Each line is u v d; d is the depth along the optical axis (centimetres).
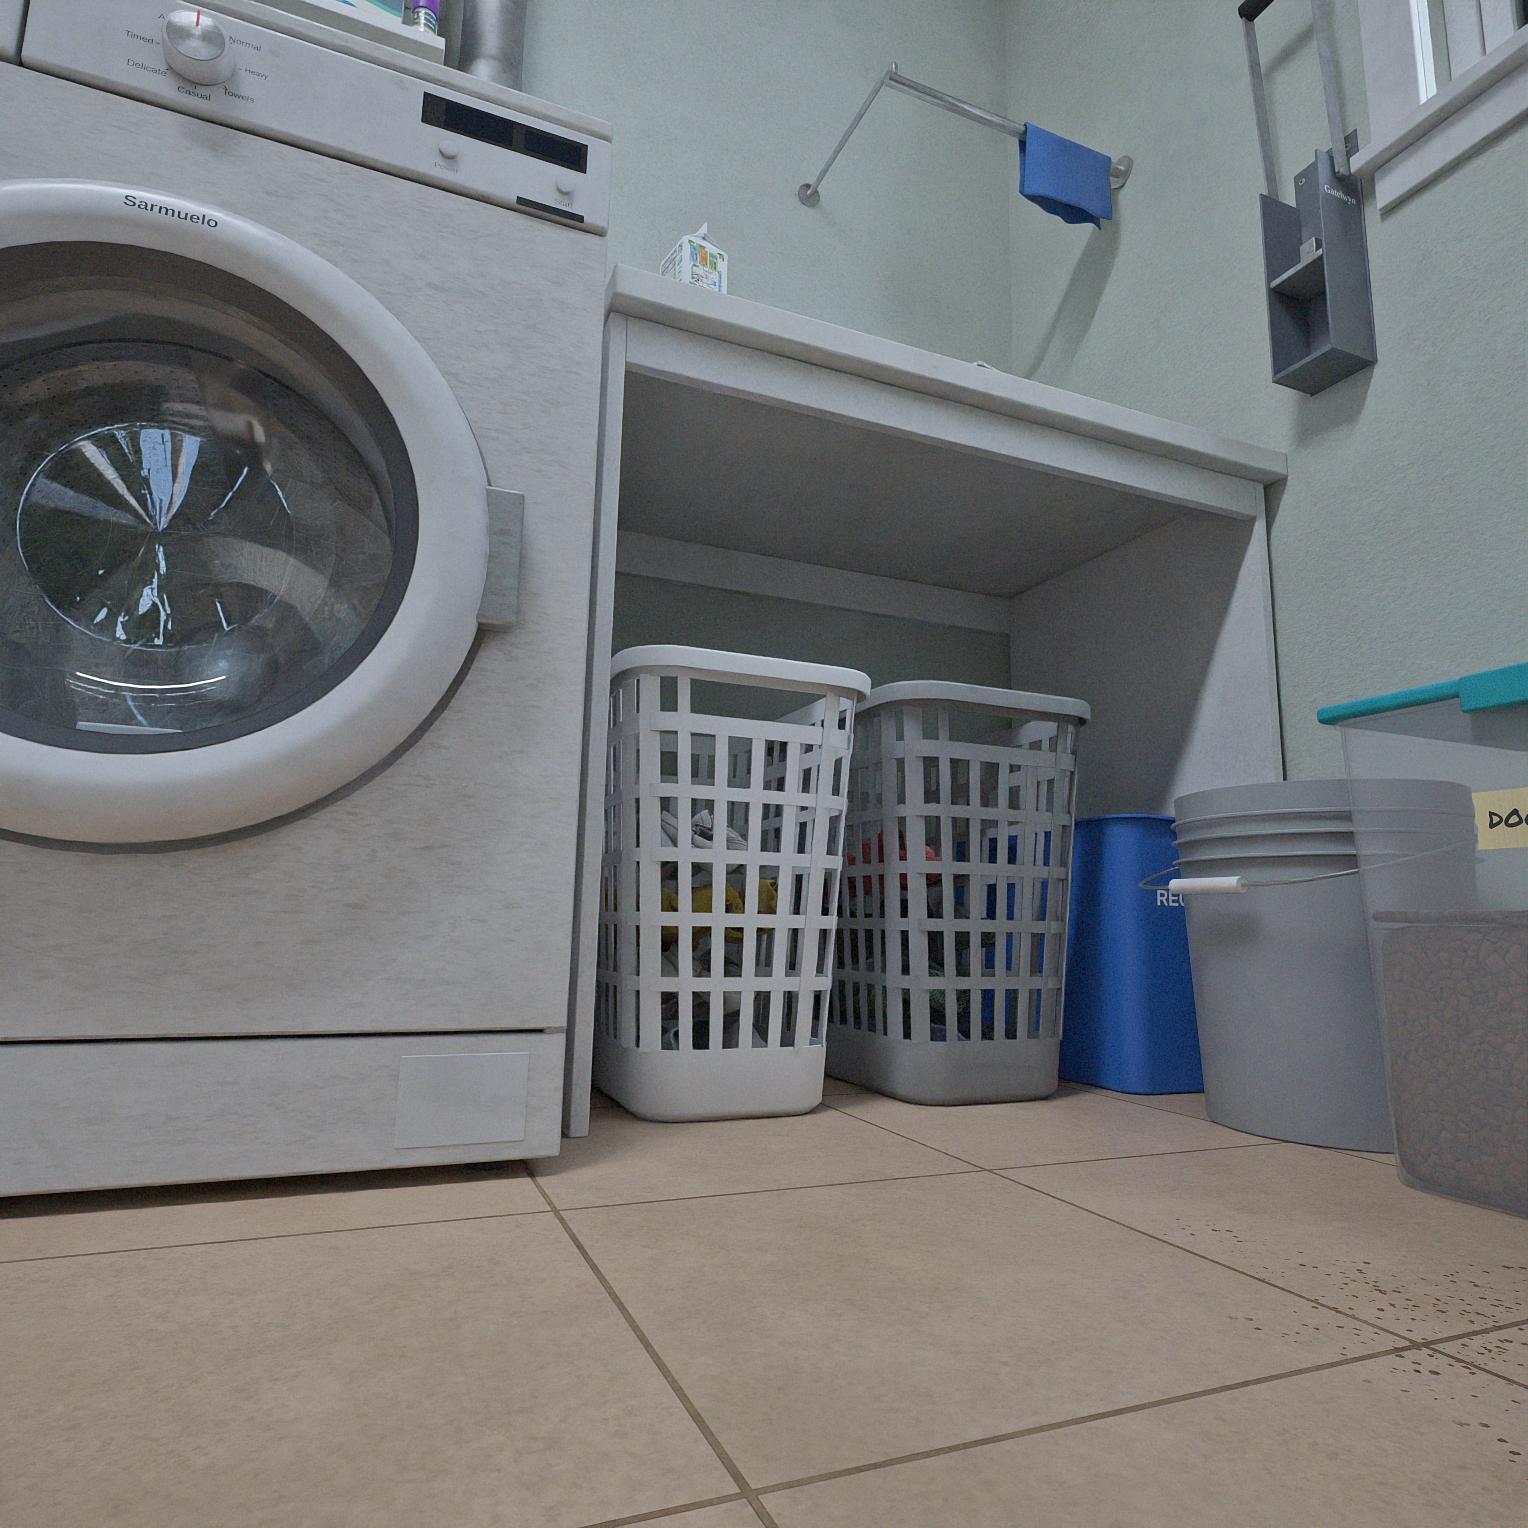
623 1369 45.4
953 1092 113.2
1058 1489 36.4
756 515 160.4
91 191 71.5
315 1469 36.7
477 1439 39.0
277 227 80.8
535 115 91.5
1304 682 137.9
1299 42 147.6
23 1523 33.1
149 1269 56.8
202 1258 58.7
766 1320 51.3
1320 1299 55.9
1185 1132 101.7
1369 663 129.1
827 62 201.9
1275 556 144.1
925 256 204.8
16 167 73.9
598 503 104.8
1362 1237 67.5
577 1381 44.1
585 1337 48.7
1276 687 139.8
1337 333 129.2
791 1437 39.7
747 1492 35.8
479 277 87.0
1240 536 145.8
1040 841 132.1
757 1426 40.5
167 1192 72.4
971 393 122.5
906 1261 60.8
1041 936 140.7
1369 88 134.3
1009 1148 92.6
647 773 103.7
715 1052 102.4
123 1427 39.4
